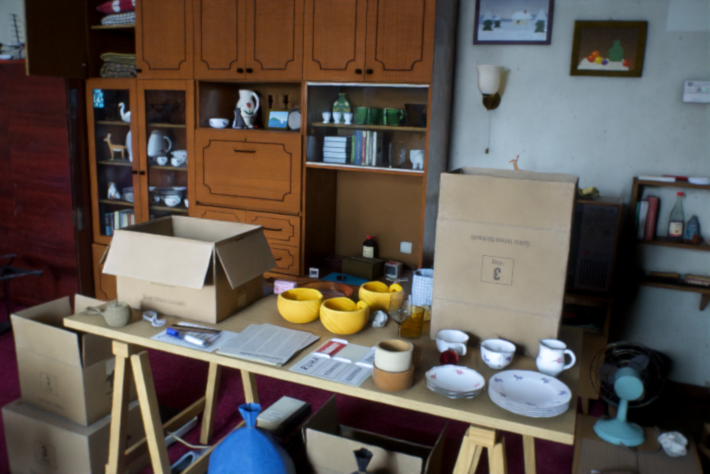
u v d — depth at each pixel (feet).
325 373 4.845
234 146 10.647
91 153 12.043
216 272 5.753
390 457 5.938
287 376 4.868
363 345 5.467
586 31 9.345
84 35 11.513
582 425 6.086
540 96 9.835
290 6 9.713
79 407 6.617
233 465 5.767
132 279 6.114
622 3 9.084
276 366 4.953
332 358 5.152
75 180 11.869
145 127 11.362
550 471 7.701
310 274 10.573
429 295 6.265
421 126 9.683
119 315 5.610
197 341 5.292
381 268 10.744
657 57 9.038
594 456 5.520
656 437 5.873
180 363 10.565
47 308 7.375
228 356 5.111
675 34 8.879
